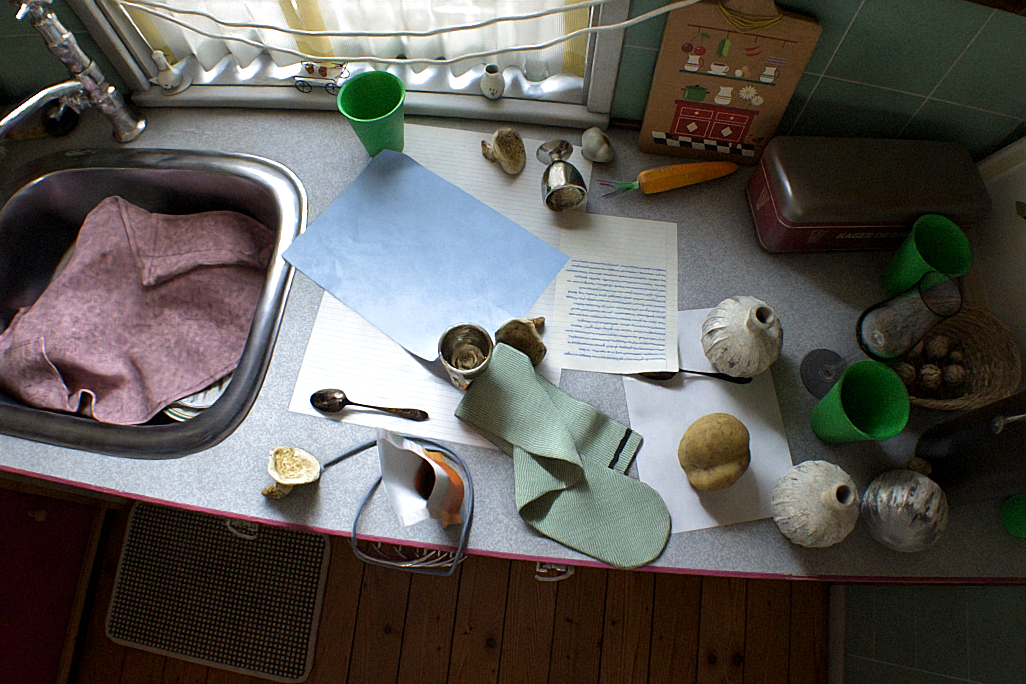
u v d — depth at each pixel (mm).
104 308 796
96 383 798
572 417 654
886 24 593
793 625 1312
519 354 659
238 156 791
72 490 1184
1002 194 707
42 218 827
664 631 1310
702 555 612
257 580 1329
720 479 596
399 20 732
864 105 714
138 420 787
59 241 870
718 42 628
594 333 702
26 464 628
